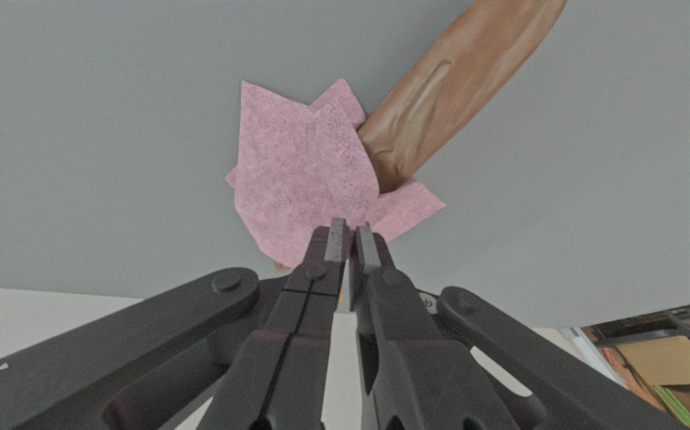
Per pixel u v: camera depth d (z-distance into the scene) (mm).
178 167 152
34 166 146
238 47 102
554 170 173
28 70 105
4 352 249
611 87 125
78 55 101
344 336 425
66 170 149
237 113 126
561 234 252
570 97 128
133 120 126
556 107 133
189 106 121
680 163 175
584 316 614
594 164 171
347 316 457
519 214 217
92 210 181
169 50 101
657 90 128
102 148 138
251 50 103
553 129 145
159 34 97
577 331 725
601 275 364
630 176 183
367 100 124
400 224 217
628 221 238
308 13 94
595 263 323
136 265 256
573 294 441
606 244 278
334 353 395
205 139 137
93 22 93
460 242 254
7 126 124
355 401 356
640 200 210
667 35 107
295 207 112
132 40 98
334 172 80
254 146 124
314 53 105
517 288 394
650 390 2191
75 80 109
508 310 515
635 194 202
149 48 101
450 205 200
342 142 76
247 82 110
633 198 207
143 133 132
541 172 174
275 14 94
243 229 212
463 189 185
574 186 189
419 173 168
